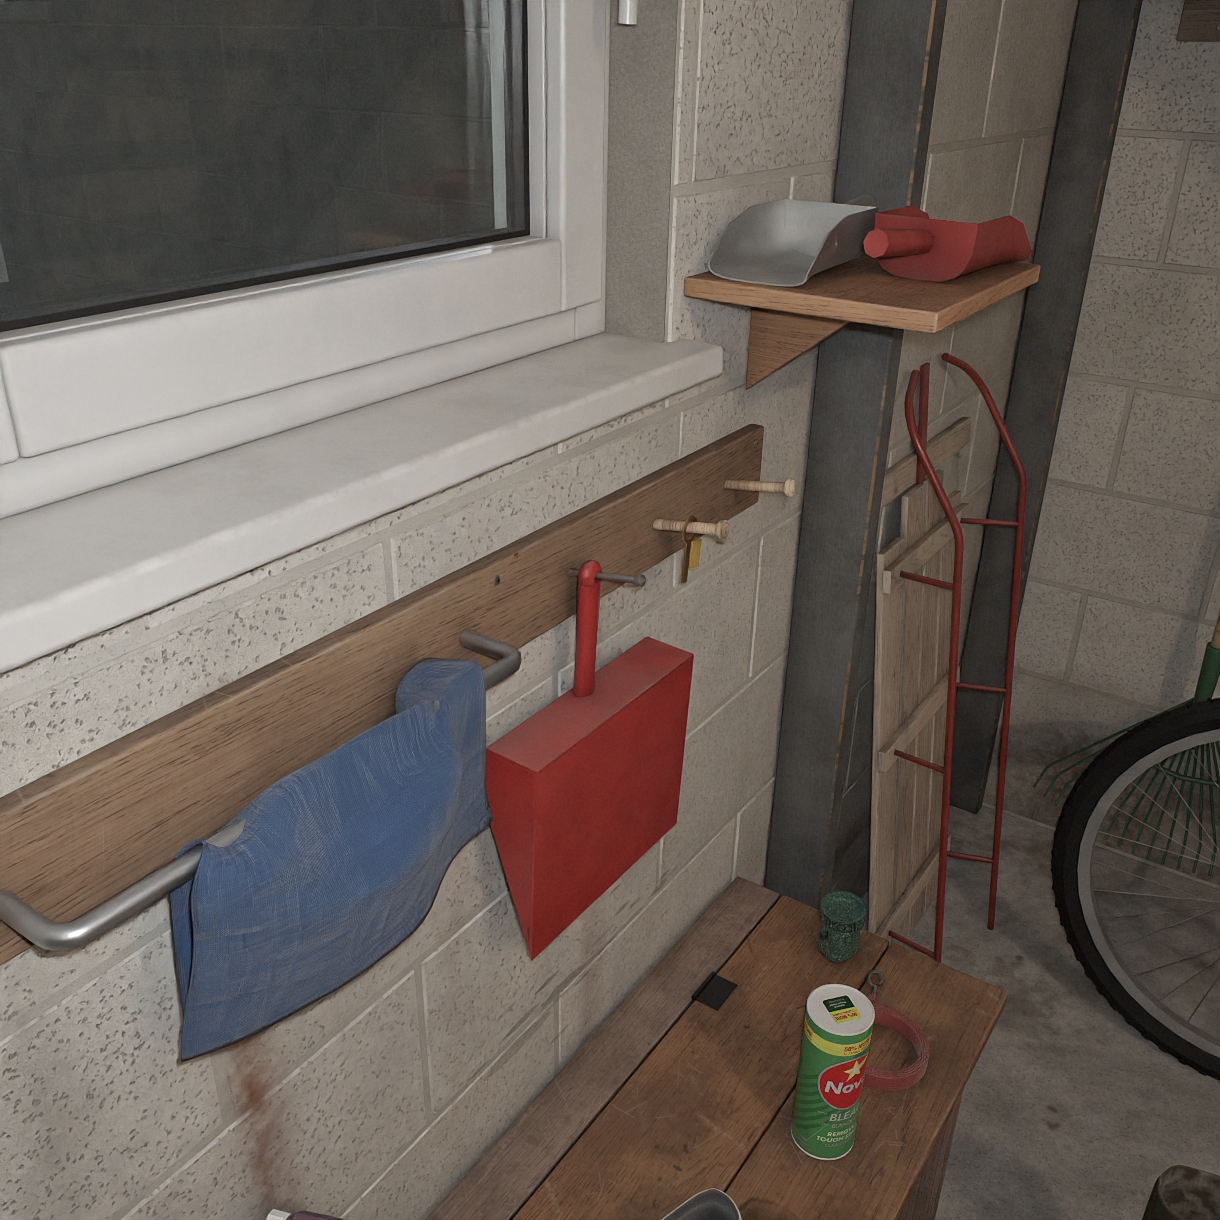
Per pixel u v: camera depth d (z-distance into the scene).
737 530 1.311
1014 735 2.399
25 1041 0.680
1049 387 2.066
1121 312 1.992
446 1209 1.124
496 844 0.996
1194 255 1.897
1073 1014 1.967
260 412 0.786
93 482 0.695
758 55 1.072
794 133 1.171
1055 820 2.415
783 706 1.564
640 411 1.065
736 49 1.037
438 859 0.802
